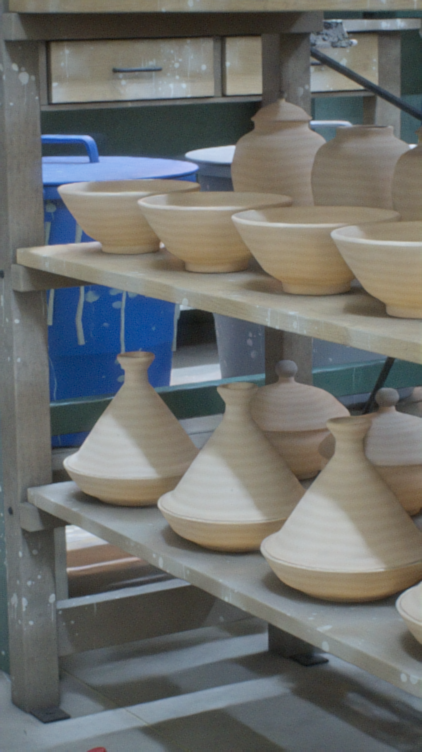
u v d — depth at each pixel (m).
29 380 2.258
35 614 2.310
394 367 2.682
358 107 5.280
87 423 2.454
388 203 2.068
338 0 1.613
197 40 4.332
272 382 2.459
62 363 2.602
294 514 1.847
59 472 2.521
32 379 2.260
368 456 2.069
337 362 2.828
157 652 2.540
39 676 2.326
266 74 2.392
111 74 4.238
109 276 2.024
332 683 2.414
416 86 5.365
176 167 2.666
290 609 1.803
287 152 2.199
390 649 1.688
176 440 2.183
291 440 2.239
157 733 2.259
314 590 1.807
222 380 2.566
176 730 2.267
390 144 2.074
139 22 2.227
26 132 2.208
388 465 2.061
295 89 2.379
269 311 1.761
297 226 1.774
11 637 2.339
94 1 1.989
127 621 2.385
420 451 2.073
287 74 2.370
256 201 2.064
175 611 2.418
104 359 2.615
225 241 1.956
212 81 4.367
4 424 2.288
